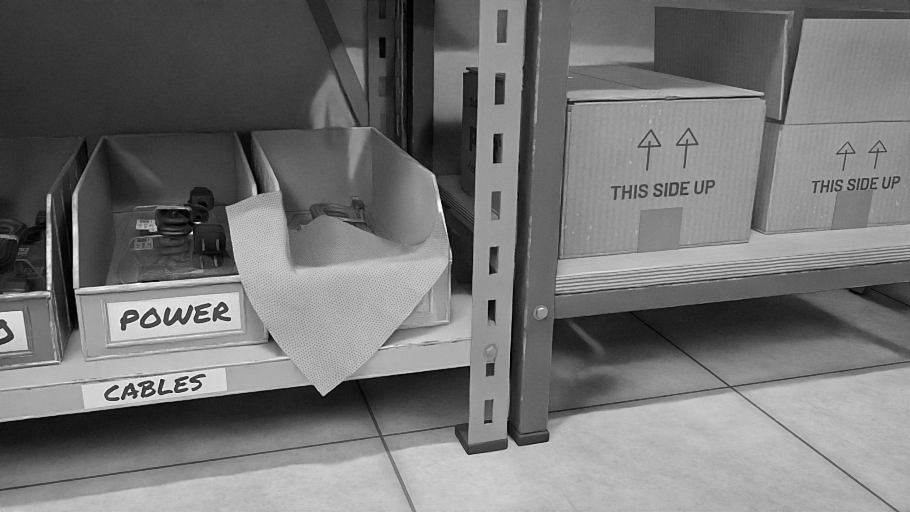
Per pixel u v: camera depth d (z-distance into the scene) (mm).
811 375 967
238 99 1071
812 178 905
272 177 775
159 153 984
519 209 760
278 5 1052
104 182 921
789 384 944
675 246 852
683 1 1216
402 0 1048
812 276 864
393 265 744
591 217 812
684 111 809
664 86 873
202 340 718
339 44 1080
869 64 877
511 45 683
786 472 772
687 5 1220
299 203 1052
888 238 907
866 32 861
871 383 951
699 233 858
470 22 1131
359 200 987
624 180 811
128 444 798
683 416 870
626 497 730
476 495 729
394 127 1131
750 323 1114
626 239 832
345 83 1097
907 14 978
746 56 911
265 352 719
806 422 862
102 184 900
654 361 996
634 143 802
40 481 737
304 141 1030
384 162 991
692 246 860
